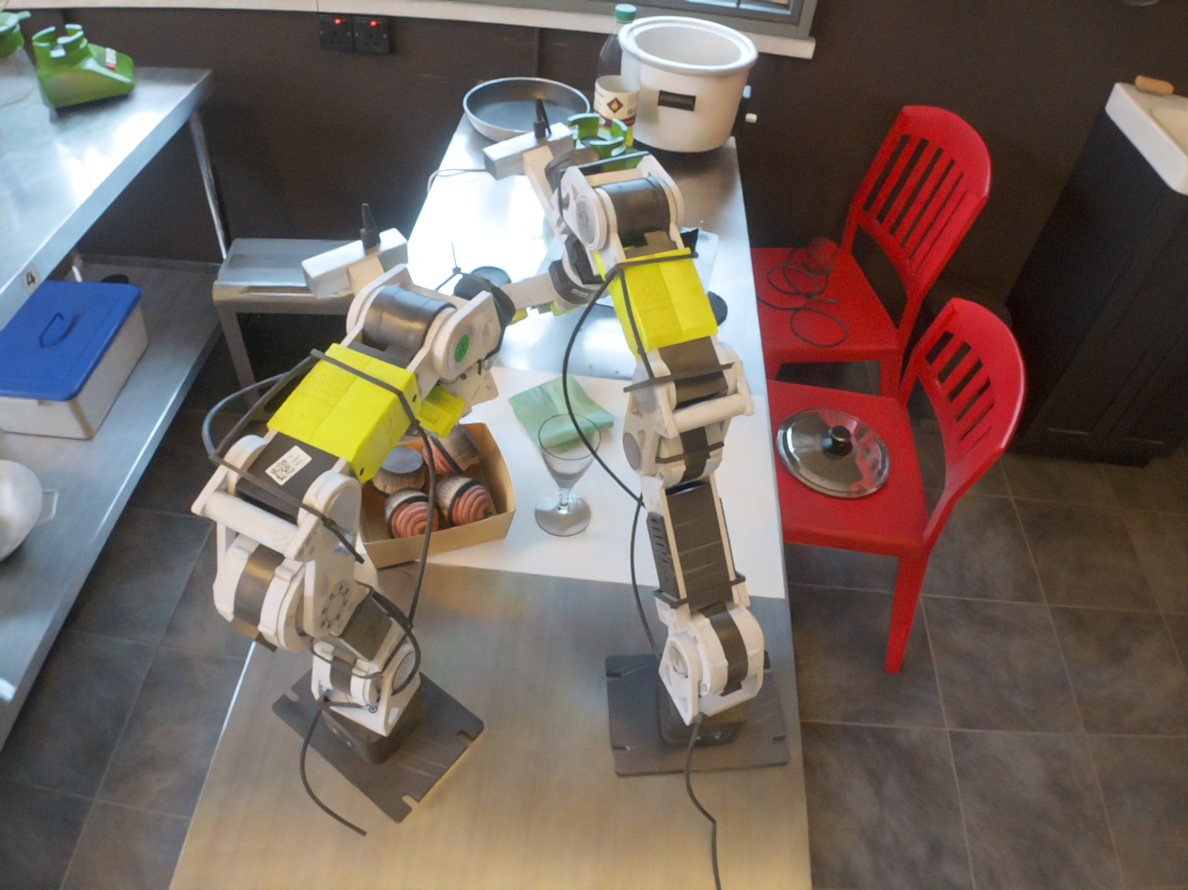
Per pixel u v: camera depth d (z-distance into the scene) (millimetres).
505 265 1326
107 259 2417
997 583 1926
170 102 1669
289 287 1807
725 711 758
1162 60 1713
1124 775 1590
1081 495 2148
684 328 642
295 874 685
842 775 1576
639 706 815
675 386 632
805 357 1839
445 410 592
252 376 1974
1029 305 2139
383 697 683
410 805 738
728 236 1437
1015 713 1686
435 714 793
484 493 932
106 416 1822
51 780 1431
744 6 1725
